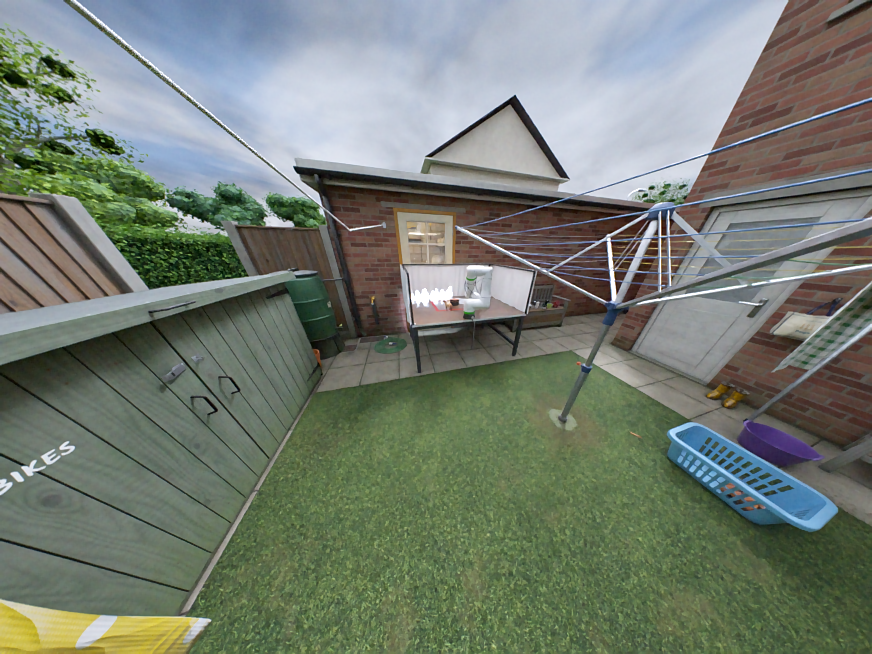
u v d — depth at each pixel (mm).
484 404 1834
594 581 859
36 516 494
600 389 2064
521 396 1944
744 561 923
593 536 995
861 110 1304
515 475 1259
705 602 812
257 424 1206
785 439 1414
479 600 807
